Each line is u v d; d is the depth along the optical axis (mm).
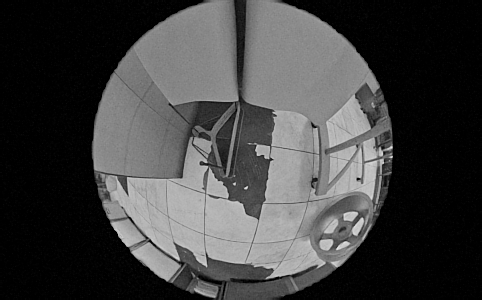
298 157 563
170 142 403
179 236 433
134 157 174
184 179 542
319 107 168
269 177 543
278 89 148
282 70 104
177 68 113
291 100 176
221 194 526
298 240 422
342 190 485
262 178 549
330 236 262
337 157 554
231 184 544
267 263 370
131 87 85
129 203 433
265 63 99
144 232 356
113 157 70
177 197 515
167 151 386
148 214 450
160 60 73
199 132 582
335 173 527
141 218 415
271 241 442
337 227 255
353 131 611
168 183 534
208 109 639
